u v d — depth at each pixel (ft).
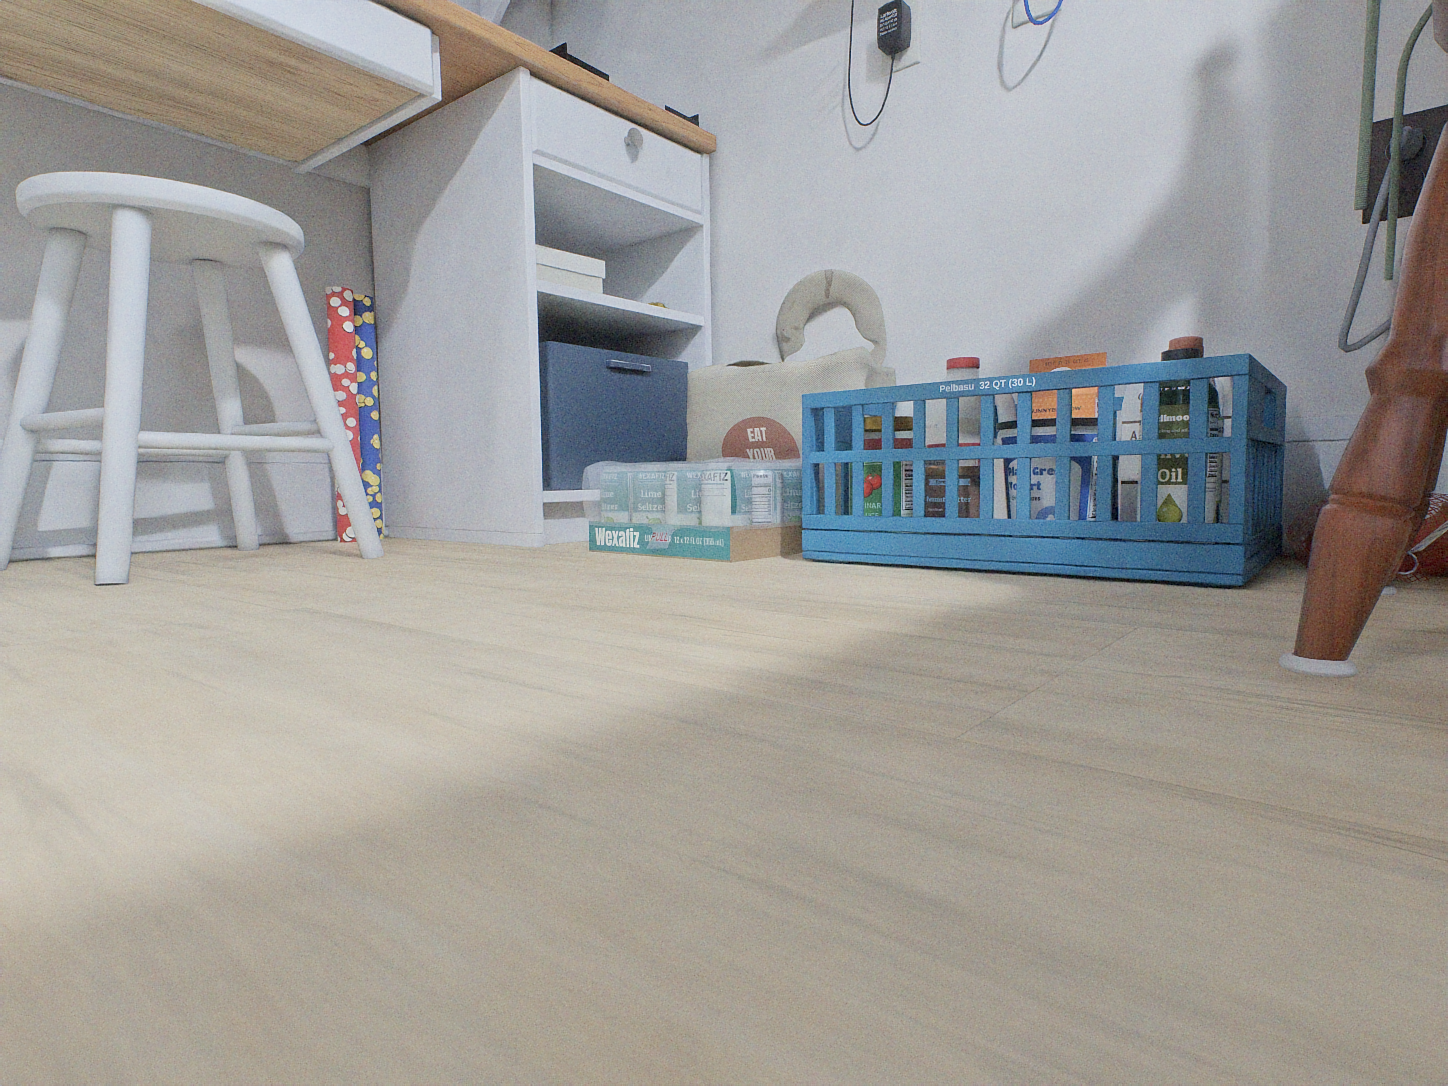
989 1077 0.475
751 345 5.112
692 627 1.888
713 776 0.946
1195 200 3.561
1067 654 1.565
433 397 4.703
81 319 4.014
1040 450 2.706
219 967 0.595
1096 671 1.430
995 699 1.257
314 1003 0.551
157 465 4.213
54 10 3.133
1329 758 0.995
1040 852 0.751
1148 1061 0.489
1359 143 1.516
